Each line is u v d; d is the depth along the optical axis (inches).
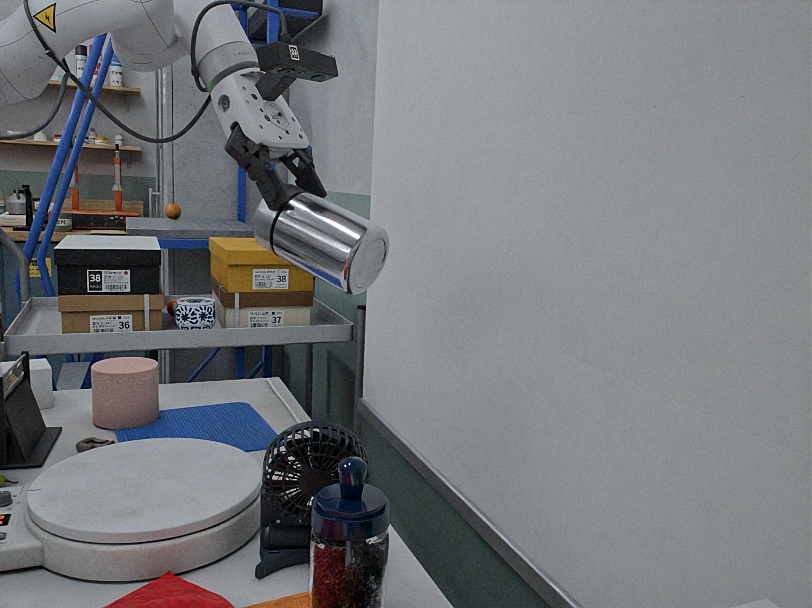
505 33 35.14
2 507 29.35
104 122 140.41
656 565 25.77
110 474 30.94
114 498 28.70
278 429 43.38
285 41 30.95
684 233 24.17
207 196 93.35
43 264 85.10
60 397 47.31
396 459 59.82
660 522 25.53
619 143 27.24
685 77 24.00
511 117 34.76
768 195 21.00
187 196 92.37
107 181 142.54
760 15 21.15
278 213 32.02
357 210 68.40
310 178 34.49
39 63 29.49
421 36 44.92
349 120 70.37
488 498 37.73
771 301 20.98
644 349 26.16
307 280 61.44
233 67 32.45
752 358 21.65
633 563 26.95
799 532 20.24
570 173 30.25
